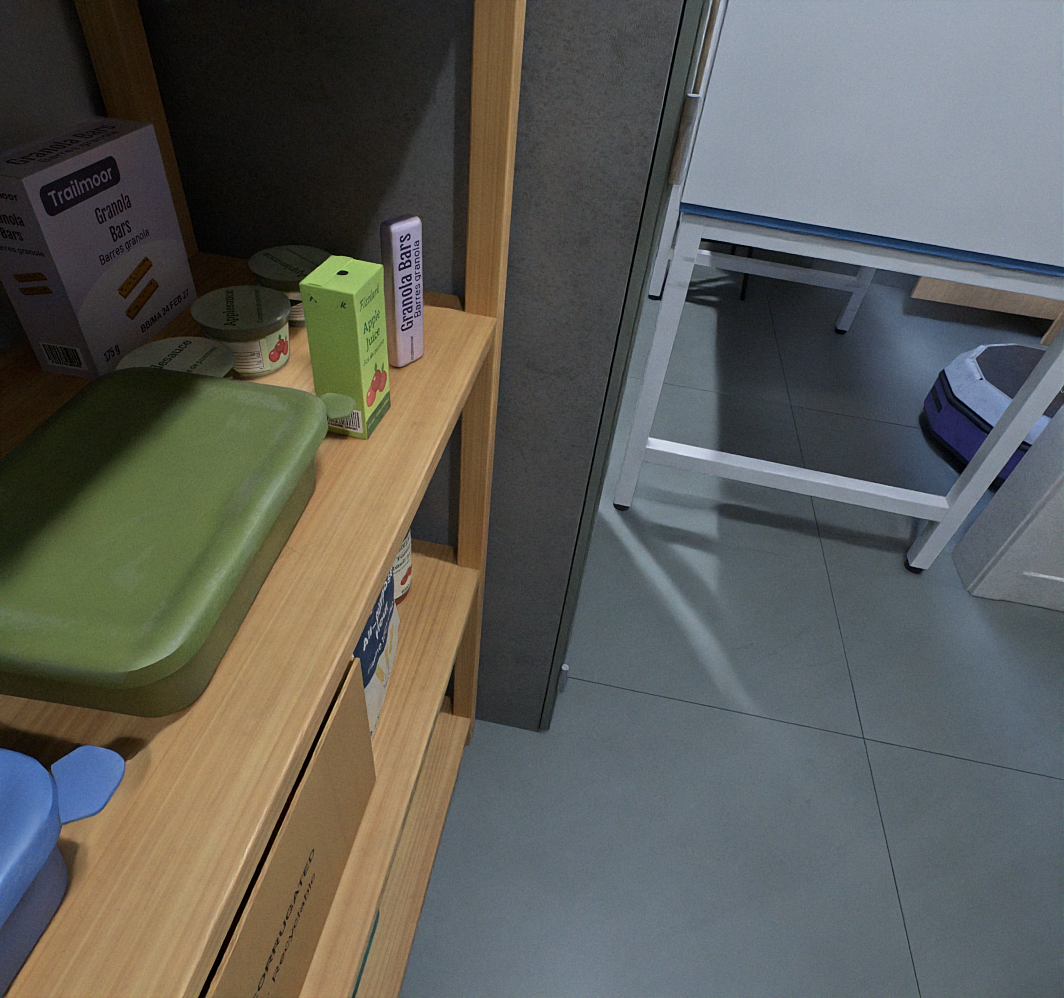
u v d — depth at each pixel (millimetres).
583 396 761
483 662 1145
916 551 1659
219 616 323
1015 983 1034
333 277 429
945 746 1330
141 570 305
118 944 253
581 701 1325
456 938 1006
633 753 1254
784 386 2316
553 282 679
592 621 1475
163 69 610
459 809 1147
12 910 213
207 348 475
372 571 401
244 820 290
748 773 1247
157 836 282
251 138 637
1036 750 1343
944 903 1110
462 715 1164
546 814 1155
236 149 646
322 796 504
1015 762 1318
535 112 581
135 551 313
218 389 410
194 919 261
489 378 701
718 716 1330
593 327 704
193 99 623
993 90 1025
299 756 322
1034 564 1573
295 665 349
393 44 566
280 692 337
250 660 348
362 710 574
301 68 590
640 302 679
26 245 448
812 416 2190
